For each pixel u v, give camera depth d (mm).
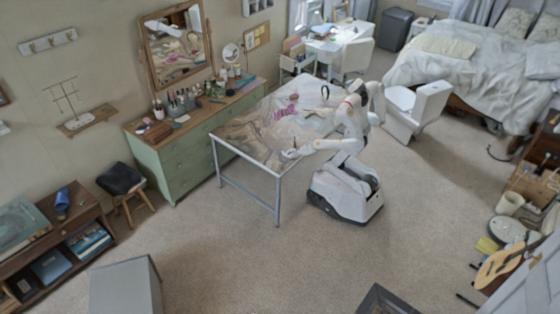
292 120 3249
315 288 2802
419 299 2740
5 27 2093
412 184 3653
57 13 2276
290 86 3689
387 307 2437
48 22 2258
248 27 3765
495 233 3117
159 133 2838
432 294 2771
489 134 4279
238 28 3651
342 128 4346
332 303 2712
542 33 4552
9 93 2262
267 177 3712
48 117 2523
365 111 2741
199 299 2728
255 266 2942
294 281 2845
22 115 2381
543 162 3429
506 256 2531
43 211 2582
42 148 2588
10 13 2082
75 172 2892
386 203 3460
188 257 3000
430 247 3091
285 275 2883
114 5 2540
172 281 2837
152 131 2856
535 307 1832
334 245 3099
